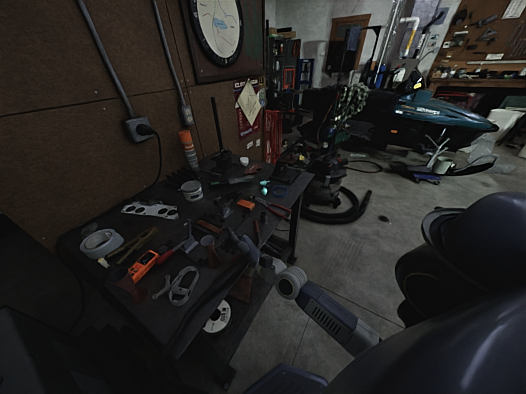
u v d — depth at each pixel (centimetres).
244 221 79.0
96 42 70.3
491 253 15.1
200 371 104.2
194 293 55.2
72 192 78.6
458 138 233.9
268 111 180.8
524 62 354.4
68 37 65.0
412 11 363.2
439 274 18.7
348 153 327.6
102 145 82.5
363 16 432.4
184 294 53.4
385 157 310.1
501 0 334.0
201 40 103.8
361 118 293.4
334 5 448.8
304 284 46.0
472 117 224.3
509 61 362.3
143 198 95.0
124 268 49.2
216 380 100.2
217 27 110.4
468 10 356.8
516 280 13.8
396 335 11.0
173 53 96.2
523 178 246.7
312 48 516.9
